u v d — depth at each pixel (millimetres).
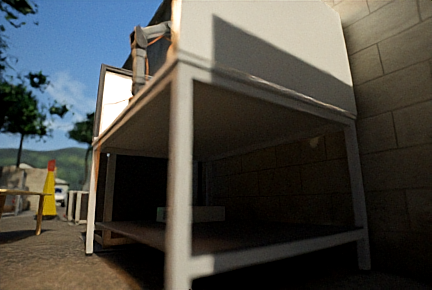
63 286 1062
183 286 634
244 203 2106
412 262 1103
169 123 1384
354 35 1473
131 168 2195
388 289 972
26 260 1558
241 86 905
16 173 10069
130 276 1248
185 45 772
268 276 1235
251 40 964
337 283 1069
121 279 1191
